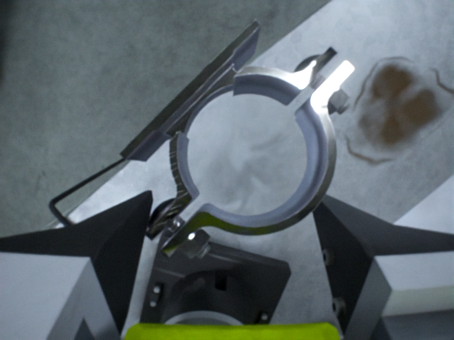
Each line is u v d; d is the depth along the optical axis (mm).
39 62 1062
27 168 1168
